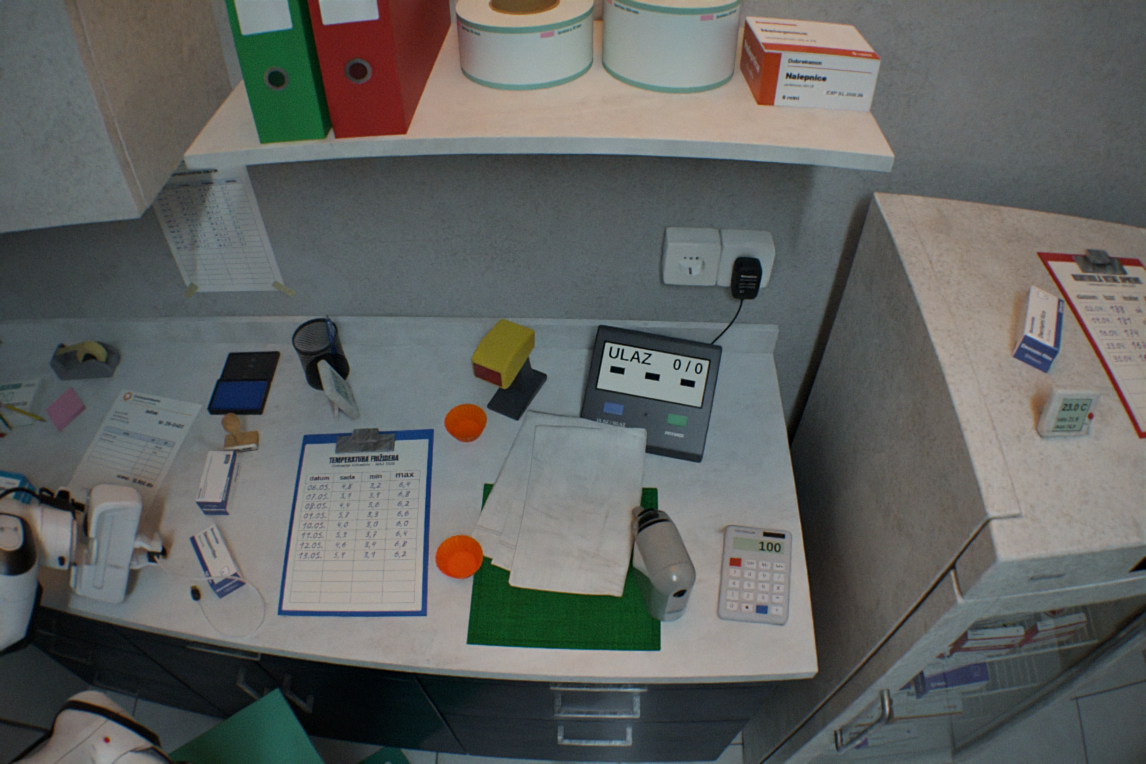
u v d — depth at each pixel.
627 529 1.074
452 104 0.735
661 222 1.133
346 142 0.694
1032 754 1.569
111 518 0.869
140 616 0.965
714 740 1.390
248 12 0.586
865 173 1.040
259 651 0.971
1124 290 0.855
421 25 0.723
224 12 0.857
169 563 1.030
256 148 0.696
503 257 1.196
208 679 1.292
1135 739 1.533
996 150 0.982
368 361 1.309
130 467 1.146
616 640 0.975
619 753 1.486
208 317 1.304
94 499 0.852
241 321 1.295
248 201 1.108
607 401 1.180
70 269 1.215
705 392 1.160
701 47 0.710
